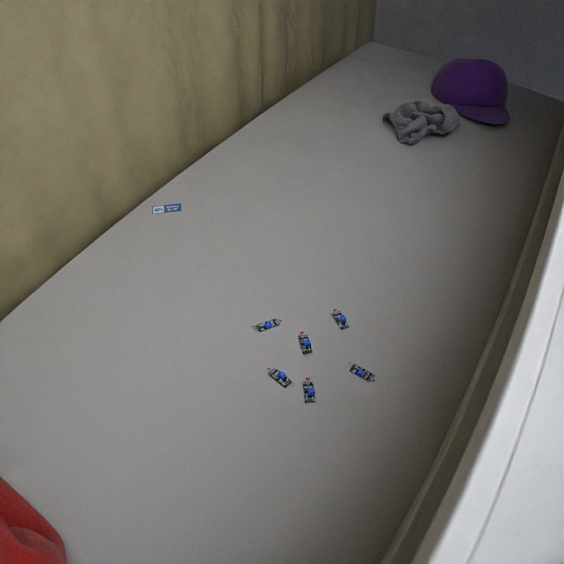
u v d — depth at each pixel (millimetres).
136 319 689
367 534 493
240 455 557
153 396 607
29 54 611
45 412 586
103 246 789
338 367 639
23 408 588
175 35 840
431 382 622
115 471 538
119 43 744
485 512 222
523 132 1059
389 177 917
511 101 1166
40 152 713
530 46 2014
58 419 580
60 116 706
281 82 1228
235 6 943
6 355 642
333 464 550
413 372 632
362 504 517
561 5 1823
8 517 461
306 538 492
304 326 683
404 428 579
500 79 1052
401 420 586
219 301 712
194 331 676
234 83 1053
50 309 699
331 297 718
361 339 668
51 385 613
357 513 510
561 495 225
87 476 532
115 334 671
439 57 2302
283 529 498
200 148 1068
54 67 656
